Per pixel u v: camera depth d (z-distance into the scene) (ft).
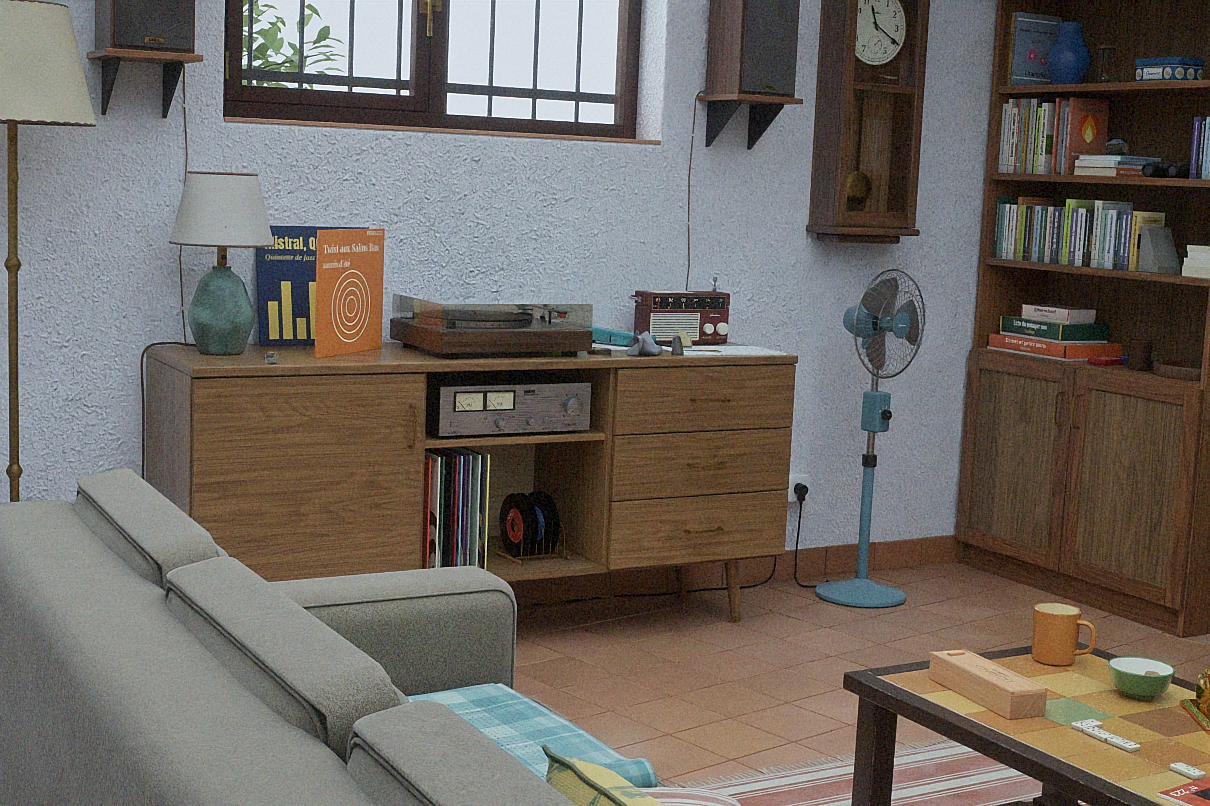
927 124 17.193
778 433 14.943
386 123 14.779
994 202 17.619
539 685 13.195
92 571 6.092
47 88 11.574
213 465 12.389
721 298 15.478
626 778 7.105
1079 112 16.635
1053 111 16.940
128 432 13.541
